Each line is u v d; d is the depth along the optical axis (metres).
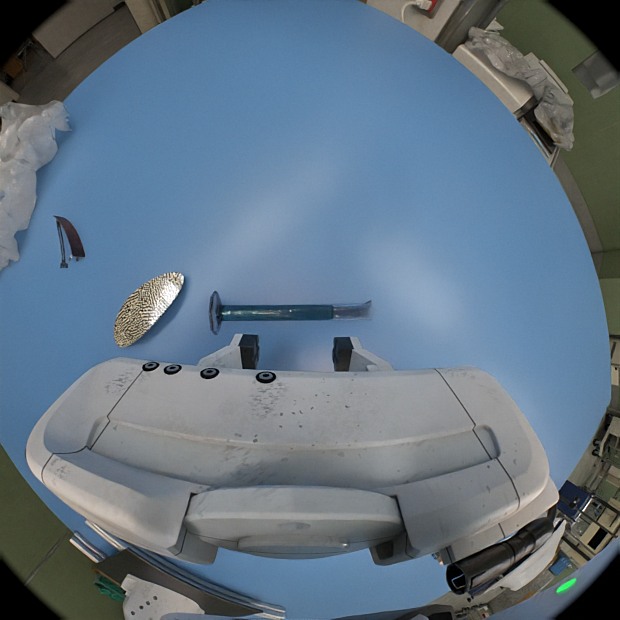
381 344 0.218
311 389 0.084
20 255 0.172
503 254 0.226
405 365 0.221
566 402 0.262
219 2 0.164
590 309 0.257
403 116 0.207
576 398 0.267
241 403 0.075
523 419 0.062
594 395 0.282
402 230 0.214
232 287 0.204
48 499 0.188
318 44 0.191
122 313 0.179
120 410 0.062
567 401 0.262
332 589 0.243
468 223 0.220
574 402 0.267
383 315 0.216
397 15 0.273
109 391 0.069
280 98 0.195
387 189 0.210
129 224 0.191
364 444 0.063
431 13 0.211
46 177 0.169
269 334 0.209
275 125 0.197
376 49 0.197
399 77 0.203
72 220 0.182
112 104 0.172
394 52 0.200
